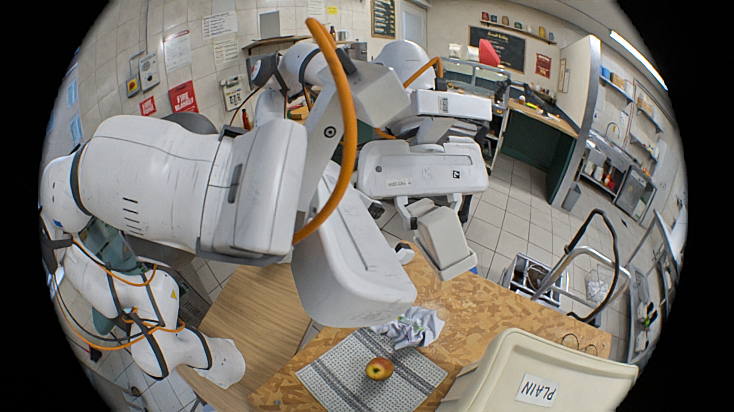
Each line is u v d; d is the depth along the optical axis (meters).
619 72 0.875
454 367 0.387
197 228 0.104
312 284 0.132
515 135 2.334
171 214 0.094
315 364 0.412
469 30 2.633
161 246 0.115
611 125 1.602
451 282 0.582
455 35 2.871
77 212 0.073
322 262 0.128
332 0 1.528
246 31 1.135
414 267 0.633
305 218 0.173
